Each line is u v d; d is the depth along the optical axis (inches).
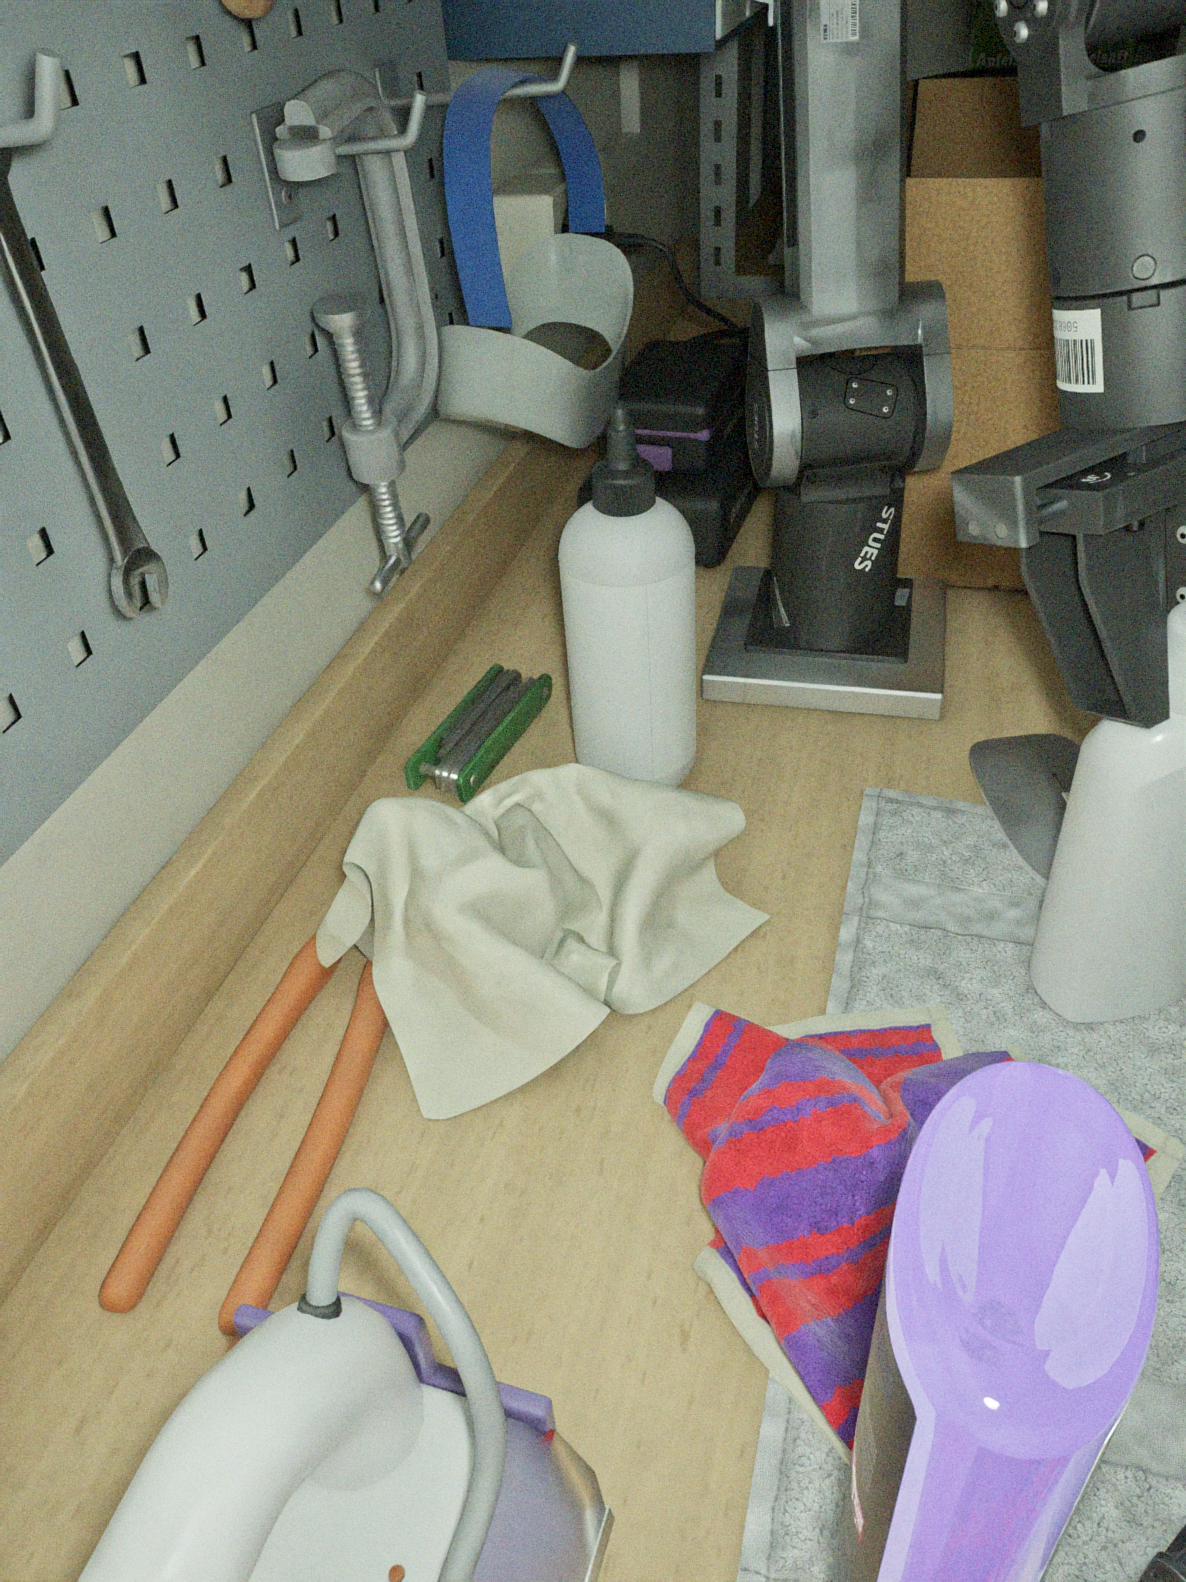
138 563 14.34
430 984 18.64
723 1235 14.98
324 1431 9.44
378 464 19.85
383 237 19.53
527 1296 15.51
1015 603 28.37
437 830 18.35
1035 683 25.72
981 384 25.85
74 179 14.46
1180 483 13.49
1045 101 12.64
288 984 19.26
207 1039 19.24
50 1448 14.35
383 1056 18.76
